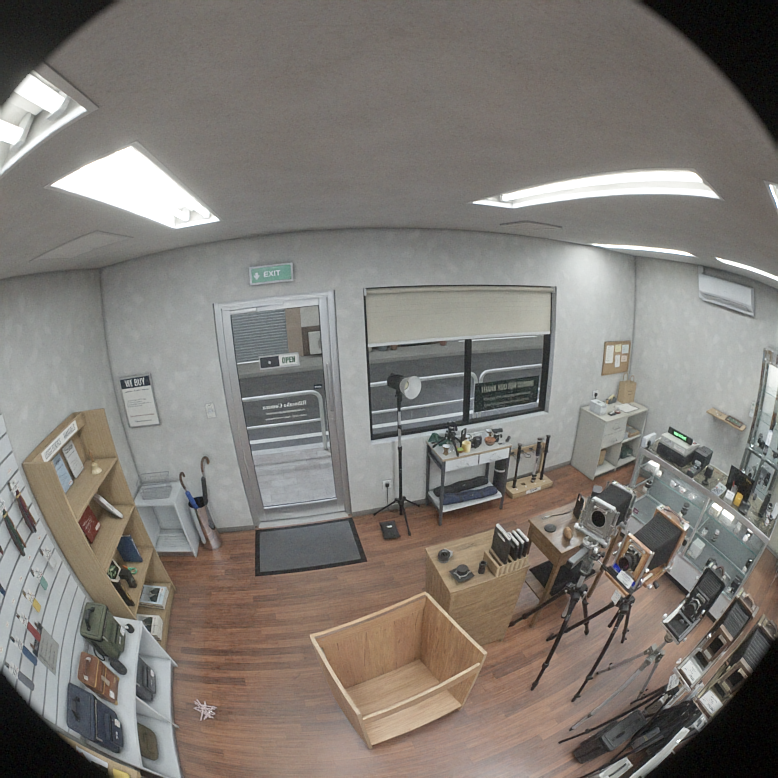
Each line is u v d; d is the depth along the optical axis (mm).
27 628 507
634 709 654
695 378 2841
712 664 385
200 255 2463
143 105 318
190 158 658
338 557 2919
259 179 997
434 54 328
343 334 2938
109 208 822
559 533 1894
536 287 3268
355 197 1475
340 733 1312
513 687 1536
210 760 850
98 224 955
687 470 1948
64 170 383
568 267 3269
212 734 1108
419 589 2533
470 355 3356
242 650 1908
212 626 2078
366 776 956
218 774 733
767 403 1686
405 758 1103
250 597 2427
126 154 528
